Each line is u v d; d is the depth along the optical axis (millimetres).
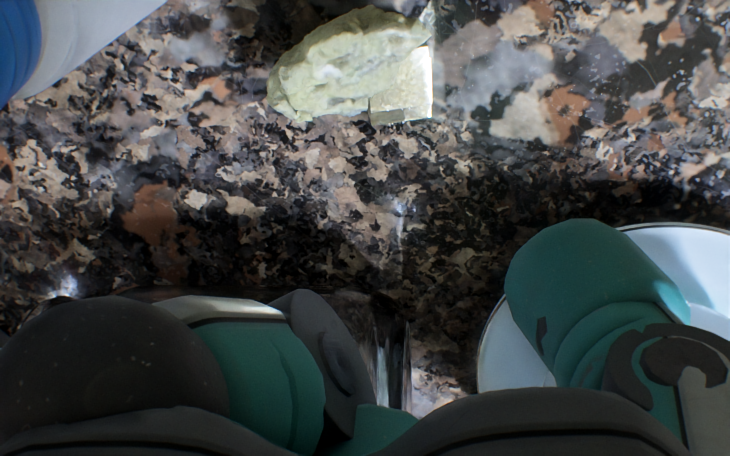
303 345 120
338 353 130
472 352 349
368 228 326
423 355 352
